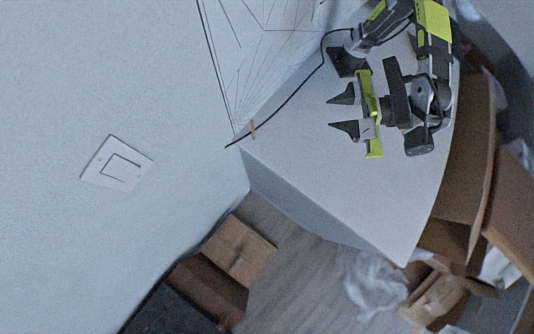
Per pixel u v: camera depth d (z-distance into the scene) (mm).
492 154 618
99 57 133
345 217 506
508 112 1295
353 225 500
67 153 155
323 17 500
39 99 98
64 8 72
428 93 244
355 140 363
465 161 588
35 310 147
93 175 202
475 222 443
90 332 400
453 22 845
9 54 50
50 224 164
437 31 213
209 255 1098
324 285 1260
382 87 619
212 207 878
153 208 409
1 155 77
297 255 1322
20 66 66
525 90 940
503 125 1375
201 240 1154
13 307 93
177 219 585
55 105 117
